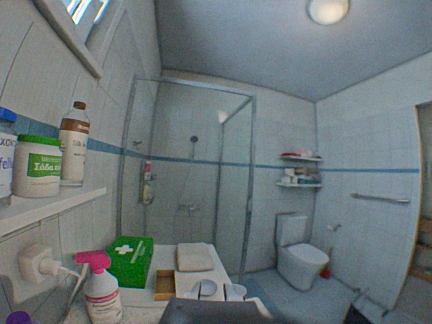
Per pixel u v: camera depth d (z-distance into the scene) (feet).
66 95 1.033
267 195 6.063
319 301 3.589
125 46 2.004
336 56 3.784
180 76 5.604
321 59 4.094
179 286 1.575
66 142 0.858
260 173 6.058
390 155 3.608
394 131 3.498
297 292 4.204
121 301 1.164
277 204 6.148
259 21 3.177
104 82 1.656
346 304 3.155
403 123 3.203
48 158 0.605
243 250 2.960
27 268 0.530
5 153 0.342
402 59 2.857
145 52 3.093
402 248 2.694
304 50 3.890
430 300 1.678
